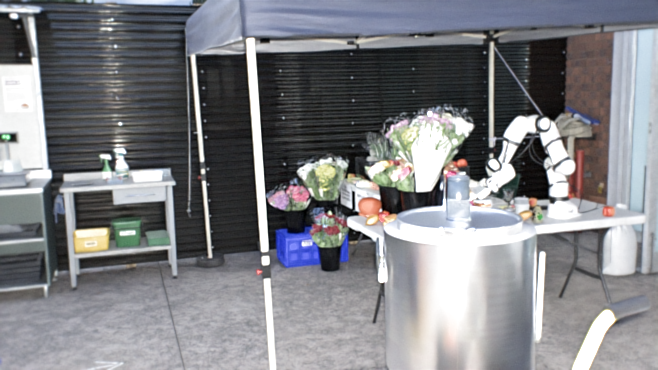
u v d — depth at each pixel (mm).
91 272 5903
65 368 3832
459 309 2342
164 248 5565
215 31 3664
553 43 7166
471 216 2657
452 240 2358
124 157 5893
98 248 5457
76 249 5403
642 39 6353
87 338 4294
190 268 5942
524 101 7155
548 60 7546
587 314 4507
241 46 5882
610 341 4029
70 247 5323
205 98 6053
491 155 6751
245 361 3848
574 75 7150
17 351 4115
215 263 5959
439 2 3084
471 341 2354
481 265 2314
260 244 3090
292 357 3887
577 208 4462
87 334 4366
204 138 6098
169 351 4032
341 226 5704
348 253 6340
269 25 2877
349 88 6483
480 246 2304
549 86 7567
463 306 2338
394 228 2590
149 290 5306
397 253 2464
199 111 5801
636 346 3948
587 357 1284
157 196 5492
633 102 6495
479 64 6925
